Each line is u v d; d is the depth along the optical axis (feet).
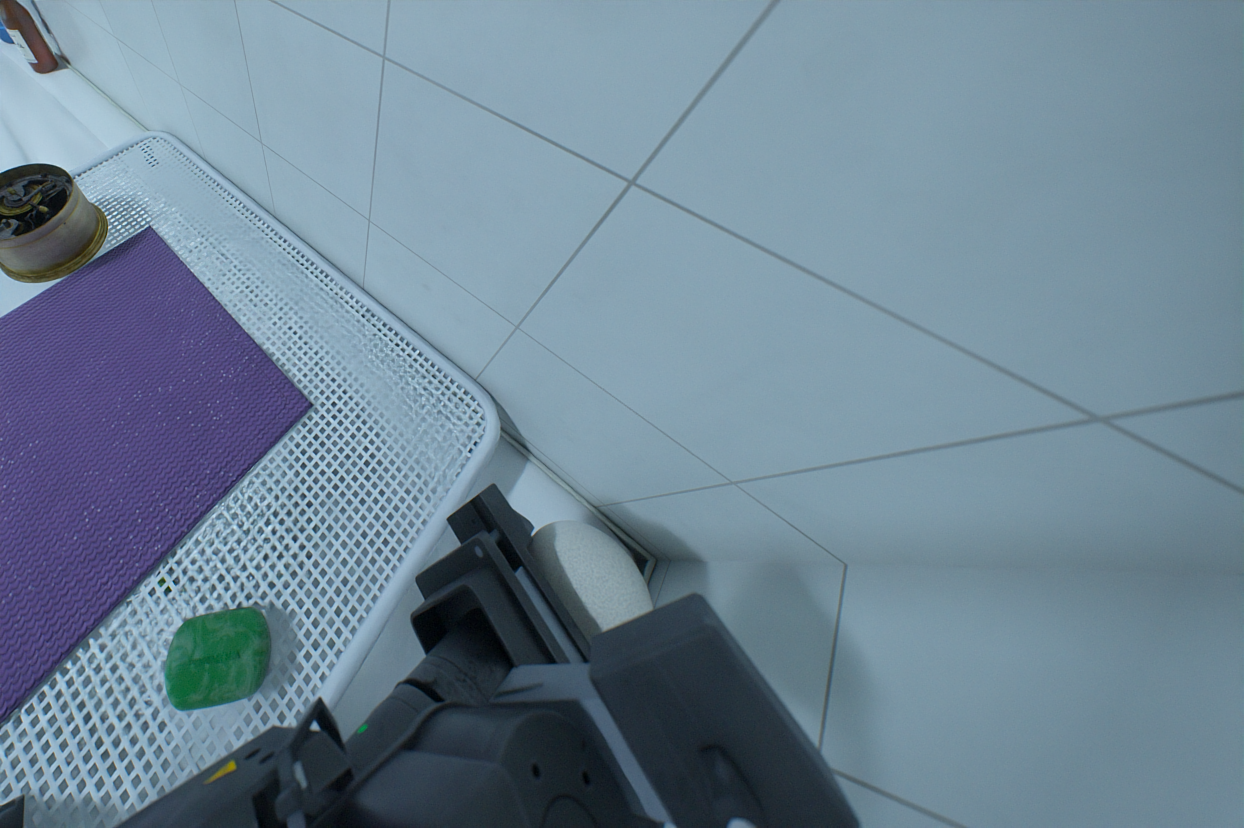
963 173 0.396
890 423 0.566
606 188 0.651
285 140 1.274
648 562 1.193
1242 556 0.415
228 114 1.448
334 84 0.959
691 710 0.381
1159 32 0.297
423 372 1.340
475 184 0.837
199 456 1.173
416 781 0.378
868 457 0.613
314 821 0.386
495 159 0.767
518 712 0.408
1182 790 0.382
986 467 0.520
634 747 0.395
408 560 1.046
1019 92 0.350
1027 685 0.494
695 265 0.625
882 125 0.414
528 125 0.681
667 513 1.036
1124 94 0.319
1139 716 0.422
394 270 1.277
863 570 0.723
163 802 0.457
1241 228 0.318
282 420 1.233
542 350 1.001
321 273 1.722
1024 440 0.479
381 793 0.385
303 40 0.944
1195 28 0.288
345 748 0.490
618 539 1.235
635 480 1.048
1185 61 0.296
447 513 1.103
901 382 0.530
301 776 1.416
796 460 0.699
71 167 3.376
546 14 0.565
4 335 1.374
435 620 0.763
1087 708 0.450
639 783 0.399
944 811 0.489
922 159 0.408
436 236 1.029
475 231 0.919
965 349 0.469
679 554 1.105
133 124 2.311
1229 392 0.364
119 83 2.133
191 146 1.925
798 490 0.731
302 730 0.438
